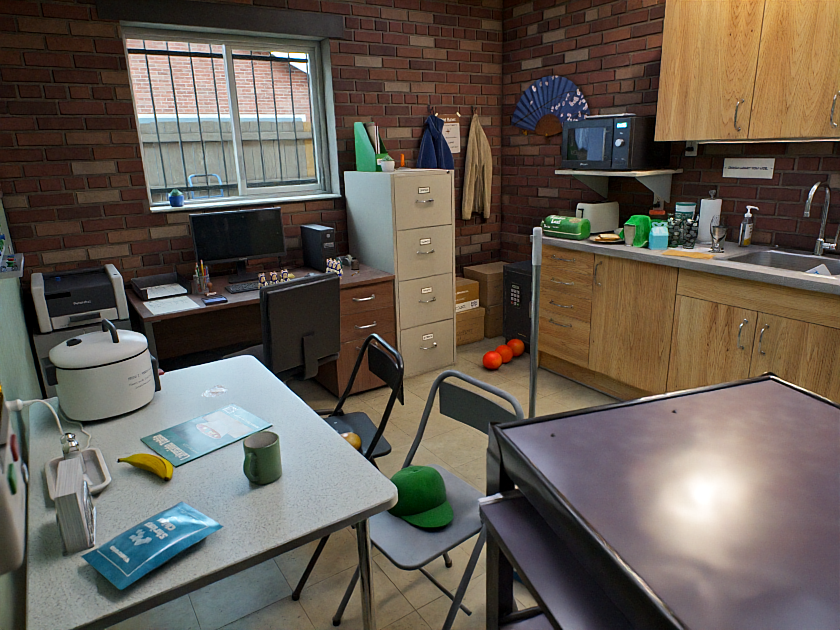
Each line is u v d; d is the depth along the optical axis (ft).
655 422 2.908
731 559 1.953
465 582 5.047
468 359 13.222
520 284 13.147
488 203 14.860
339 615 5.970
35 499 4.173
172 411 5.520
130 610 3.178
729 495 2.300
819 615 1.715
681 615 1.731
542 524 2.613
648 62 11.081
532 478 2.486
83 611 3.137
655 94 11.053
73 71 9.527
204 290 10.331
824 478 2.392
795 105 8.127
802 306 7.743
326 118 12.591
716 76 8.971
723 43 8.794
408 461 6.064
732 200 10.206
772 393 3.189
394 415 10.592
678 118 9.616
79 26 9.441
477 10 13.614
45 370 5.131
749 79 8.575
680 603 1.776
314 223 12.539
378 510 4.021
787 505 2.226
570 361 11.569
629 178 11.879
